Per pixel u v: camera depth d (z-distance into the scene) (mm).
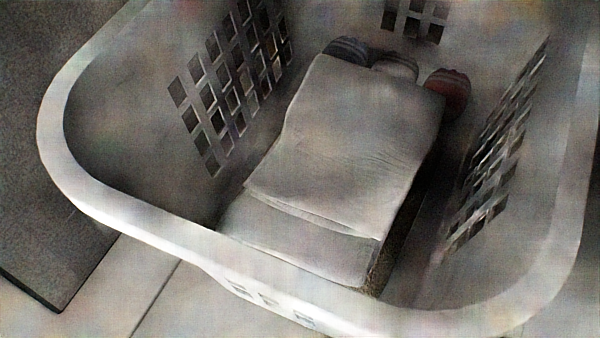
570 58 398
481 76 671
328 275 465
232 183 613
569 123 336
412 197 566
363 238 479
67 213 486
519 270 292
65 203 479
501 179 436
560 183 309
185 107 493
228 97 698
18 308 531
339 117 552
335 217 496
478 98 679
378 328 260
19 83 389
